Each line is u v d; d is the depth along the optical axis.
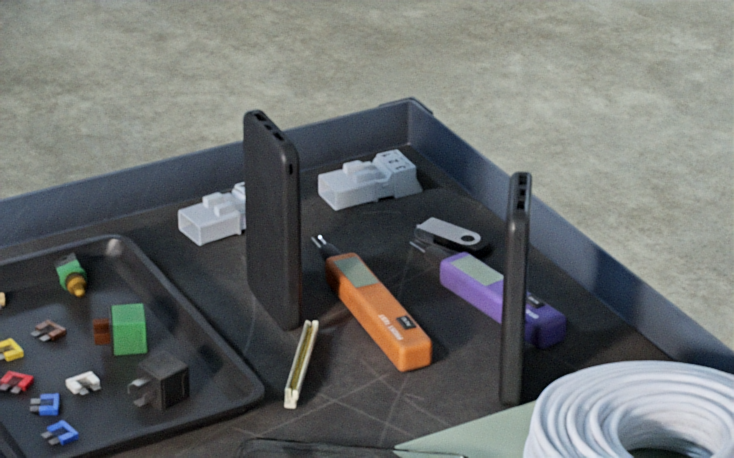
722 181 3.578
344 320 1.558
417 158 1.770
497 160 3.638
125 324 1.498
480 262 1.584
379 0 4.201
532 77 3.911
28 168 3.610
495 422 1.442
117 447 1.395
